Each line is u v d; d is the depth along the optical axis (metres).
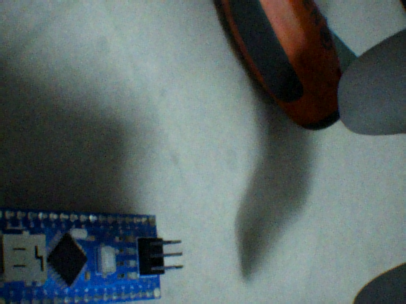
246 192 0.197
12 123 0.134
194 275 0.172
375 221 0.269
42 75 0.142
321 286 0.225
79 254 0.127
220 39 0.199
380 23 0.312
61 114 0.145
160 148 0.170
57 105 0.144
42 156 0.139
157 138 0.169
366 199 0.265
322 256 0.228
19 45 0.138
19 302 0.115
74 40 0.151
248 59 0.198
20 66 0.138
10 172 0.132
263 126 0.210
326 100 0.201
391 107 0.154
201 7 0.194
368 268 0.257
